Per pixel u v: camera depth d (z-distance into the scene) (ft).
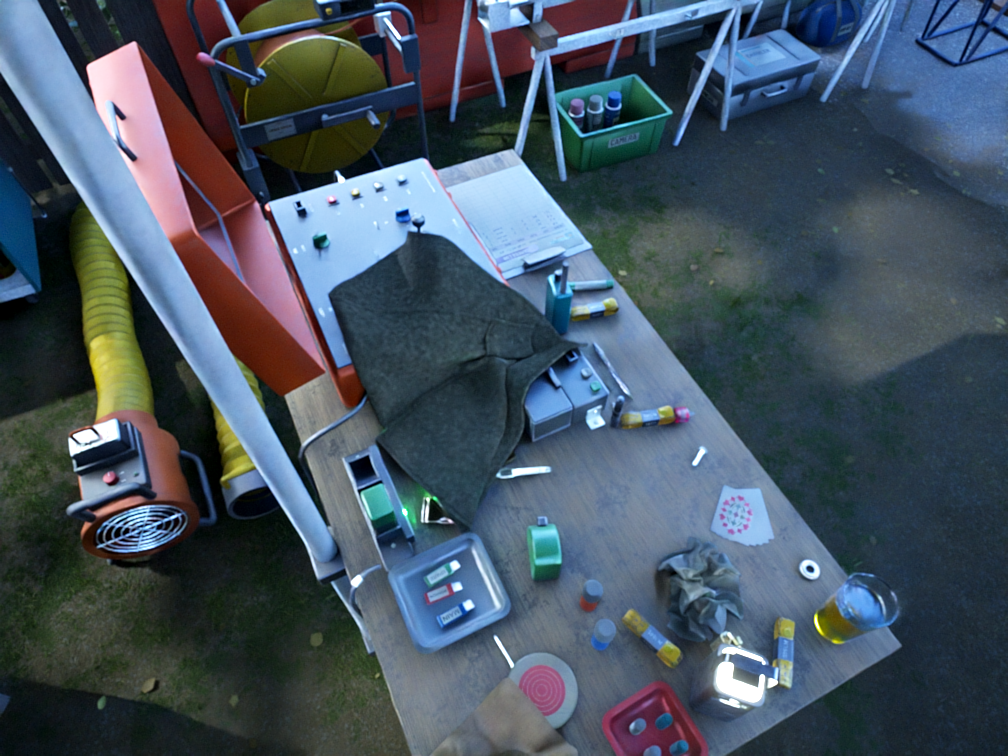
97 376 6.765
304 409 3.953
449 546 3.408
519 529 3.537
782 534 3.534
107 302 7.280
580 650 3.191
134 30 7.851
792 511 3.610
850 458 6.743
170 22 7.983
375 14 7.161
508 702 3.018
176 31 8.075
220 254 3.724
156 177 2.808
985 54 11.033
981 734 5.345
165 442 6.026
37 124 1.381
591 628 3.250
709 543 3.423
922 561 6.156
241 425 2.365
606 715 2.958
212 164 4.068
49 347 7.478
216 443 6.761
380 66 9.351
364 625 4.536
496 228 4.827
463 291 3.870
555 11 10.003
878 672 5.603
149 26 7.949
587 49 10.493
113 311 7.237
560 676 3.094
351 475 3.564
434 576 3.348
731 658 2.618
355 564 3.421
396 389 3.864
